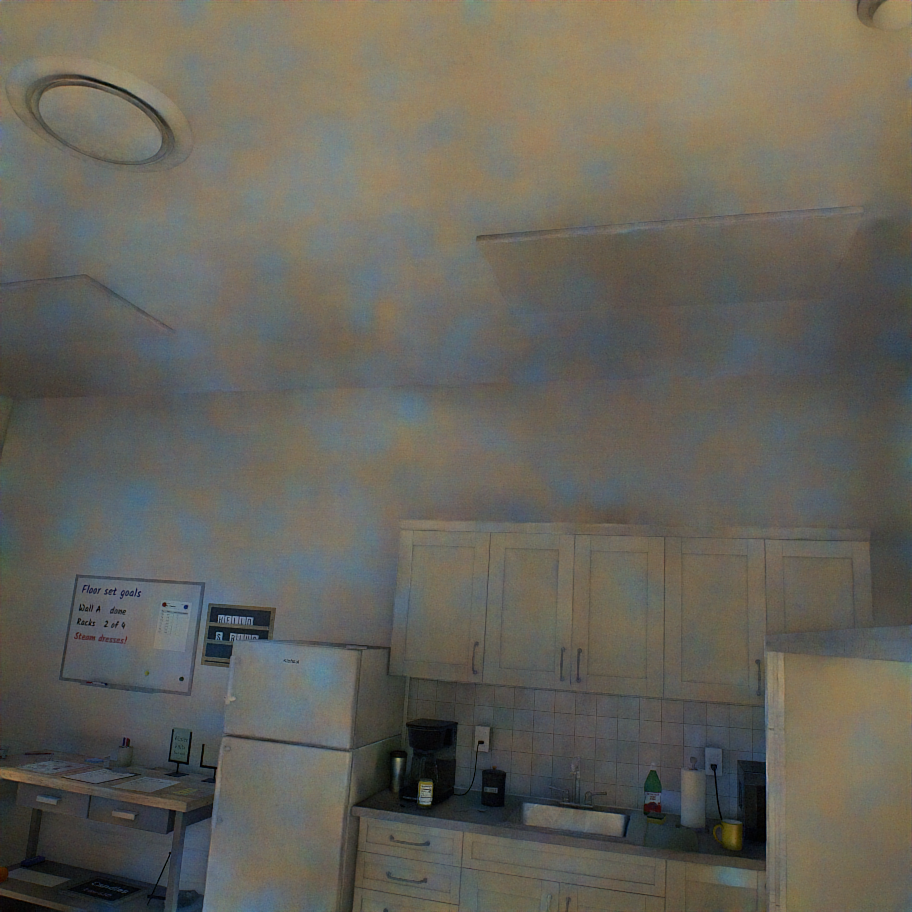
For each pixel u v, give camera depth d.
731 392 3.637
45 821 4.129
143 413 4.609
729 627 3.099
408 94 1.860
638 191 2.203
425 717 3.667
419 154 2.100
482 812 3.092
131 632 4.249
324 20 1.638
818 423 3.488
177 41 1.721
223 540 4.233
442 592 3.480
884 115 1.800
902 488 3.320
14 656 4.453
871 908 1.655
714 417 3.632
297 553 4.084
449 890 2.913
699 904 2.662
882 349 3.205
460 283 2.878
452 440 3.987
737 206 2.240
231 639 4.047
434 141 2.038
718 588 3.148
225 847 3.090
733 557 3.161
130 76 1.838
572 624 3.383
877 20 1.470
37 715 4.308
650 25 1.591
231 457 4.350
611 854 2.777
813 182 2.092
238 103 1.928
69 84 1.883
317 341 3.574
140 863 3.909
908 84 1.691
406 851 2.987
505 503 3.823
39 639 4.430
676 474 3.618
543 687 3.244
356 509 4.048
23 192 2.406
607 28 1.609
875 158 1.964
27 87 1.879
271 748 3.138
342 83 1.834
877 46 1.590
